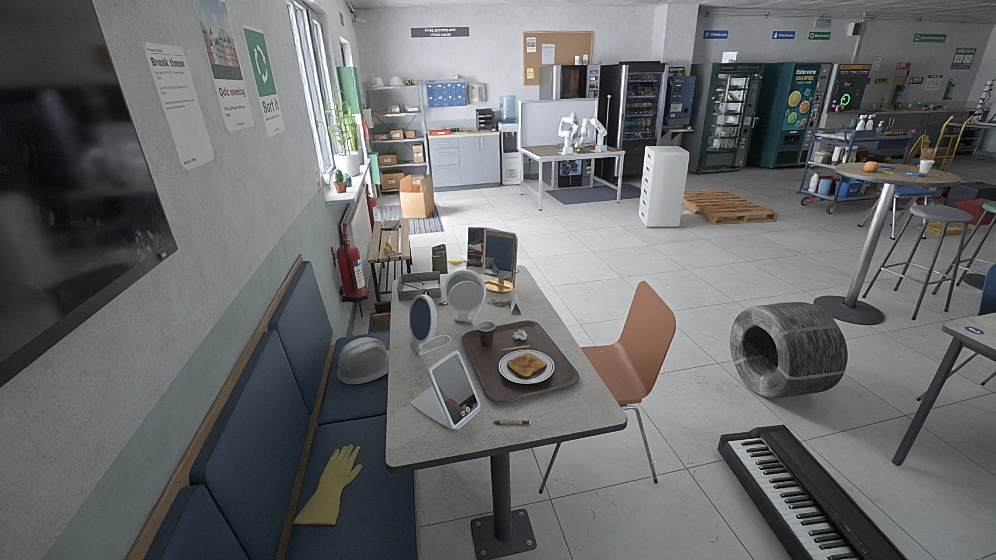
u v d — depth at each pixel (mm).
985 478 1809
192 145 1115
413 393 1371
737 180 7138
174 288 965
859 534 1494
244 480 1062
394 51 6415
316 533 1241
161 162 967
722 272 3853
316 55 3311
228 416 1067
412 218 5692
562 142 6481
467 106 6958
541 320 1760
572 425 1223
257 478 1130
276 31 2036
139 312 833
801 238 4576
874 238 2901
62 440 619
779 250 4286
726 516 1721
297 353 1615
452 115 6967
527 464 1999
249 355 1301
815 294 3416
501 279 2051
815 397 2333
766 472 1776
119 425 740
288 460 1350
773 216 5109
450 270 4083
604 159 7297
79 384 664
